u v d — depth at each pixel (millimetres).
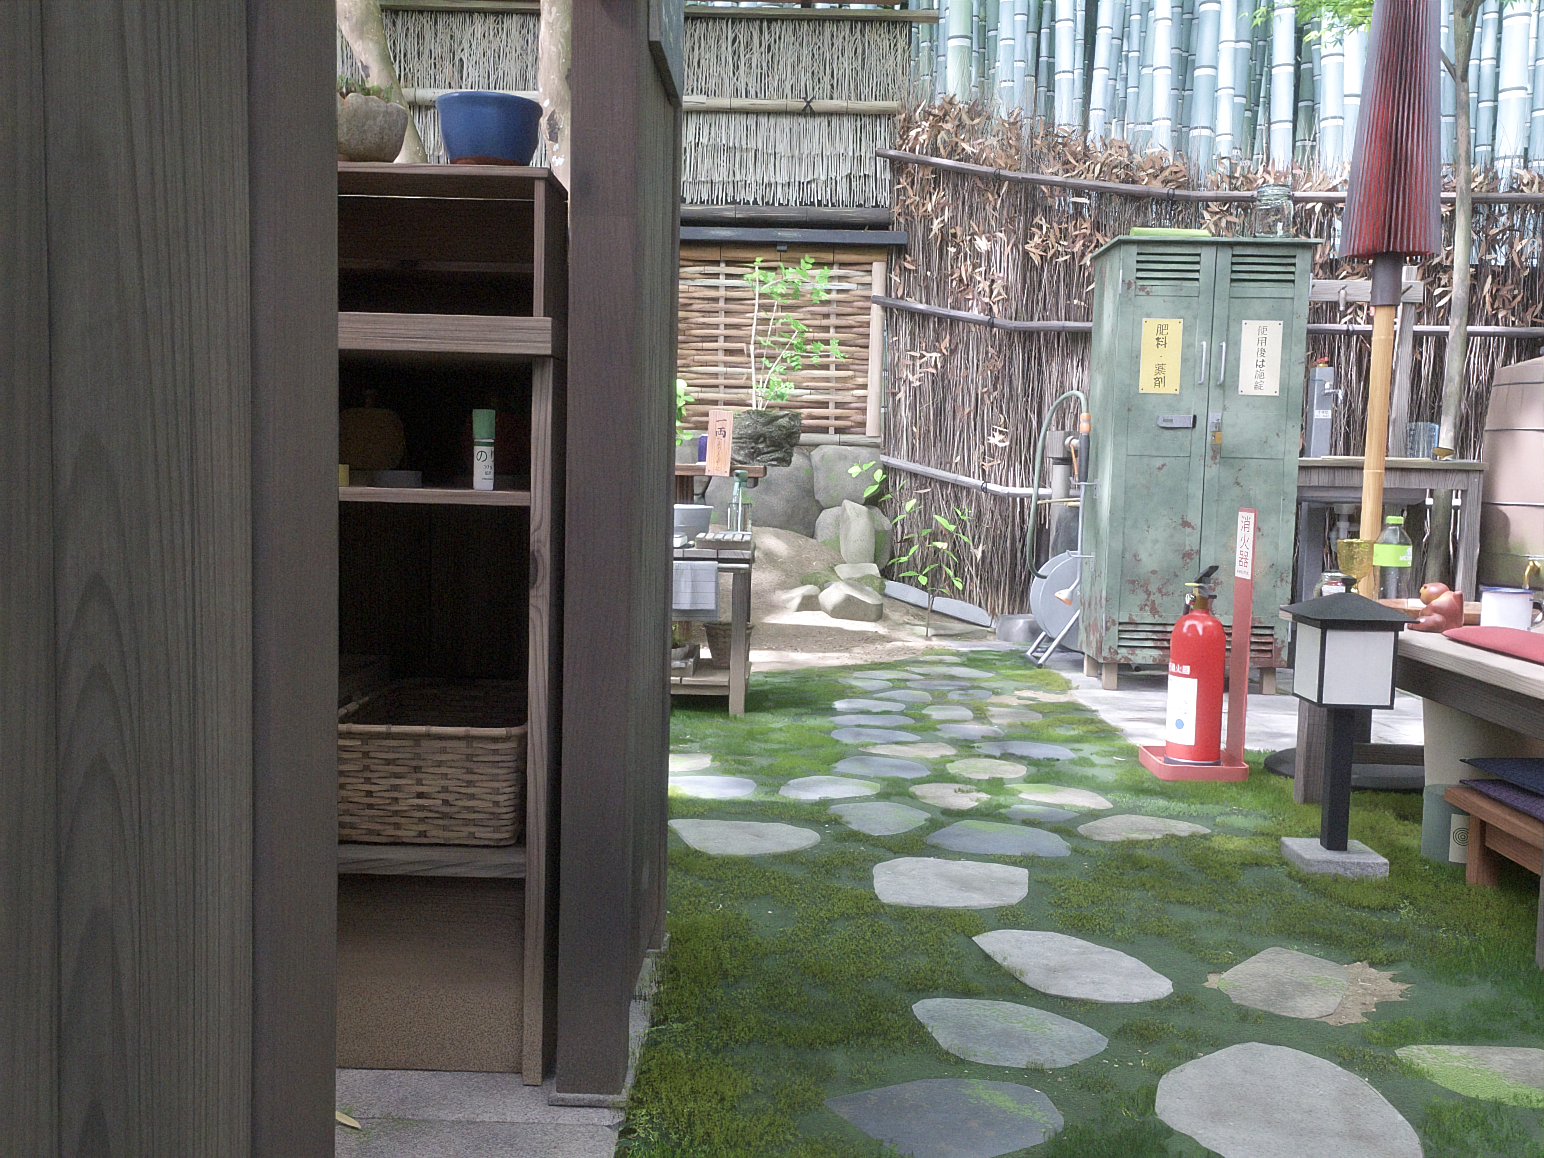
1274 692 4563
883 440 6671
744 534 4077
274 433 465
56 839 348
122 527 374
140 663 385
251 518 464
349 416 1705
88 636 356
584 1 1446
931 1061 1672
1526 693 2054
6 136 316
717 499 6541
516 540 2010
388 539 2014
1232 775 3217
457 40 6604
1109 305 4570
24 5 322
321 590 513
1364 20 5723
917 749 3515
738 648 3876
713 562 3798
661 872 1990
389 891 1599
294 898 494
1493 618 2580
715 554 3825
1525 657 2204
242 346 450
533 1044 1579
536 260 1576
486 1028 1610
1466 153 5538
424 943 1603
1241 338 4436
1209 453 4466
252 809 472
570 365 1477
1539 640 2241
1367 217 3180
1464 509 5062
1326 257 5801
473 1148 1439
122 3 368
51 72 334
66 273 343
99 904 367
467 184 1617
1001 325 6124
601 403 1479
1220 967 2024
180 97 402
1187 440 4464
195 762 423
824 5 10621
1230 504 4481
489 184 1613
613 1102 1532
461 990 1607
